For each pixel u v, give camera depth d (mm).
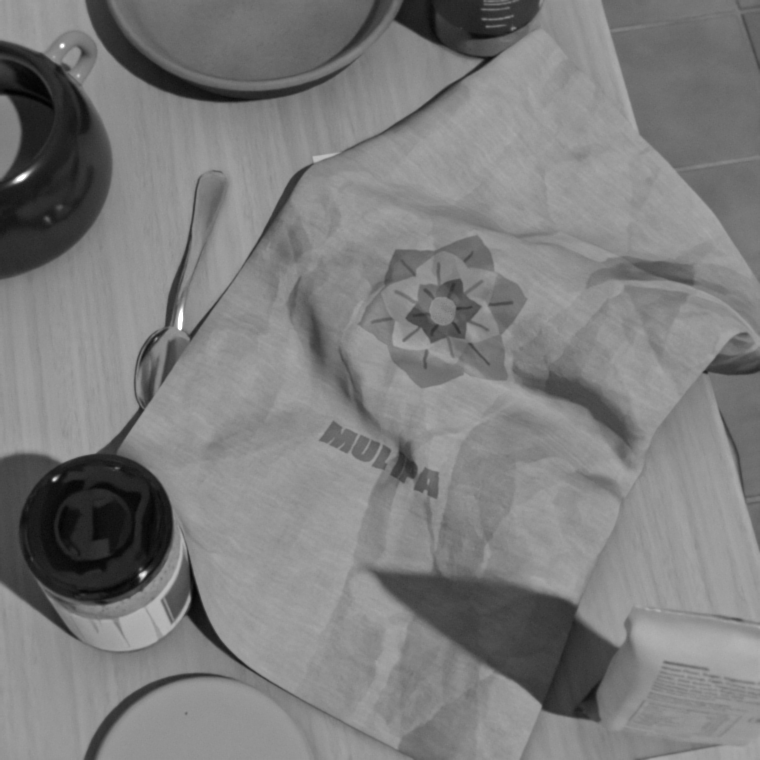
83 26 824
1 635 692
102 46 819
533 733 676
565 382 706
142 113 802
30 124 786
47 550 607
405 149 779
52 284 762
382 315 718
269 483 715
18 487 720
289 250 754
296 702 681
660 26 1870
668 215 779
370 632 686
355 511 710
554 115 795
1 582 702
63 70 749
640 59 1851
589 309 701
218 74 803
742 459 1648
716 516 716
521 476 687
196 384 732
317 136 797
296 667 679
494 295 712
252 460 719
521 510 681
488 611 680
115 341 750
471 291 713
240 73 804
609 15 1877
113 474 619
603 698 616
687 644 530
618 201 779
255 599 693
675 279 734
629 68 1846
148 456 713
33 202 721
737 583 703
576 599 680
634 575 704
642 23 1873
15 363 745
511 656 670
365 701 673
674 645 531
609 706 608
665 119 1817
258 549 706
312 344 738
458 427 700
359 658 680
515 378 722
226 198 782
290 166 790
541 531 679
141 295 760
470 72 813
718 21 1873
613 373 696
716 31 1868
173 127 799
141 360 742
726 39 1863
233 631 678
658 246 768
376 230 741
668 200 783
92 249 770
